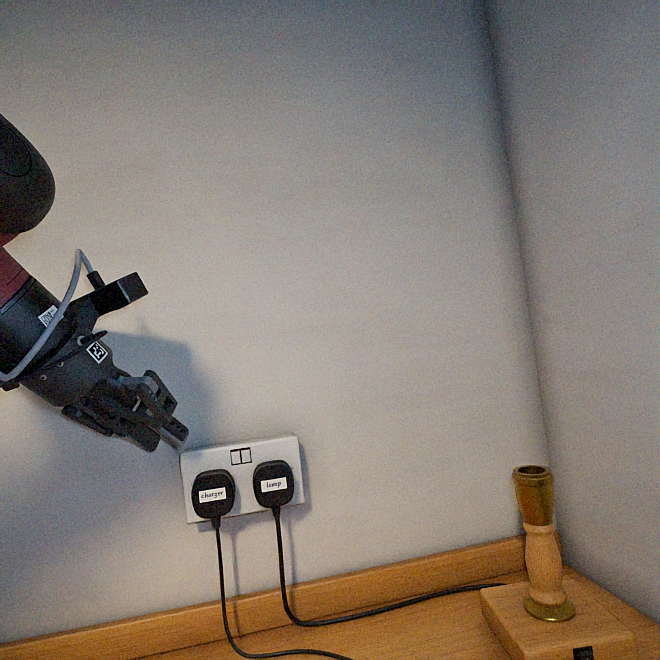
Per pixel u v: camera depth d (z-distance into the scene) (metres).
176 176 0.576
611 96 0.475
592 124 0.504
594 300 0.530
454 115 0.657
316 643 0.508
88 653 0.505
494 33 0.665
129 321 0.553
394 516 0.598
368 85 0.635
